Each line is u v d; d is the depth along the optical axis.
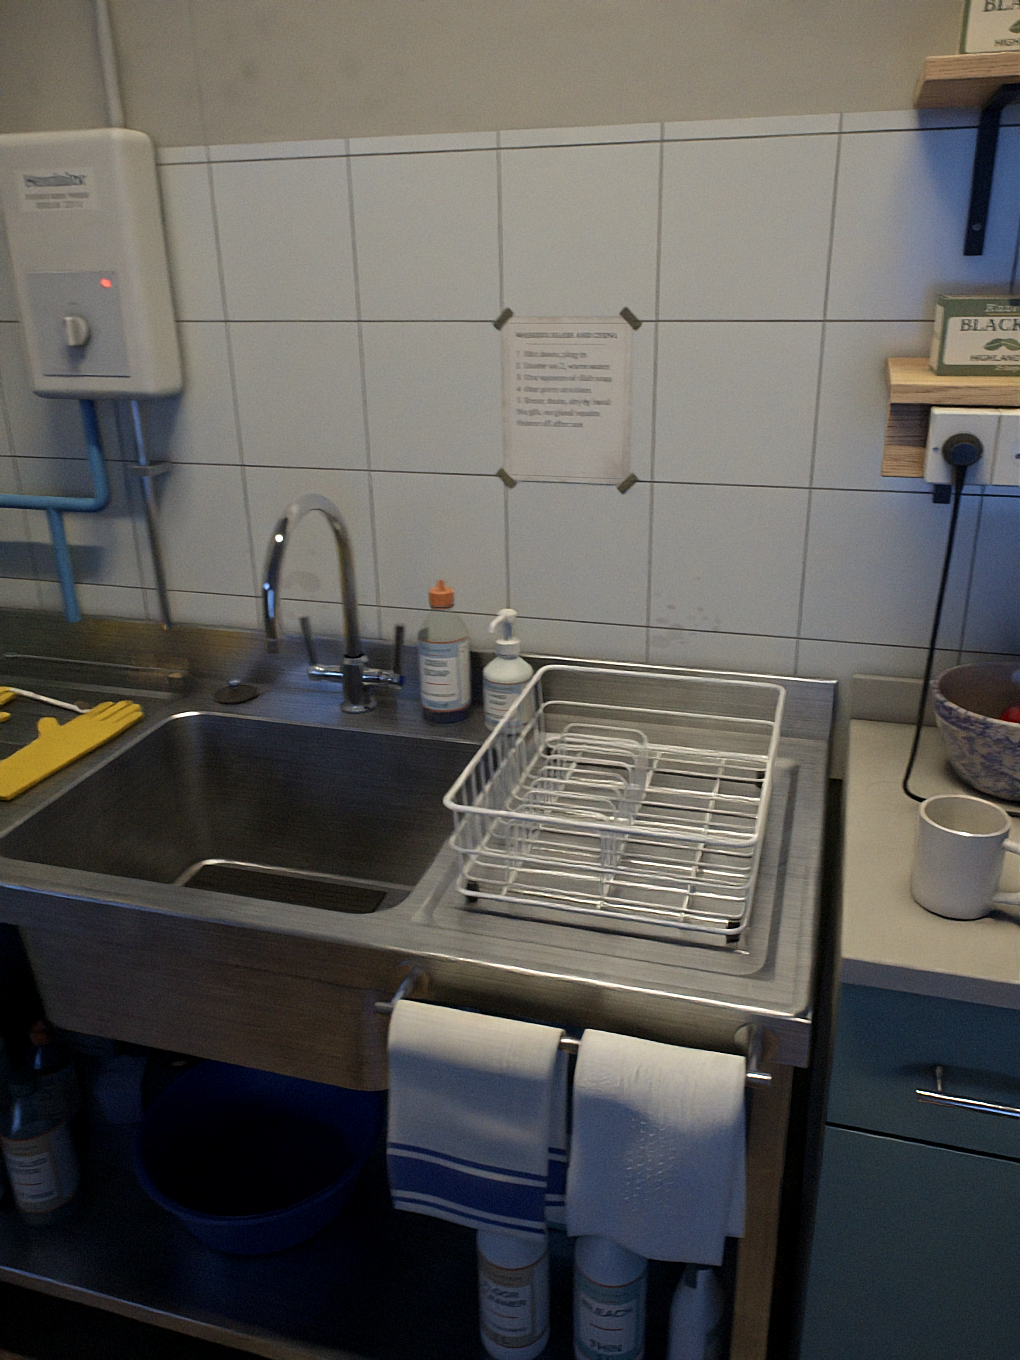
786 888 1.151
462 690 1.537
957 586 1.372
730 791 1.367
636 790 1.259
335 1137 1.715
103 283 1.459
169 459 1.633
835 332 1.306
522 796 1.366
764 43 1.225
